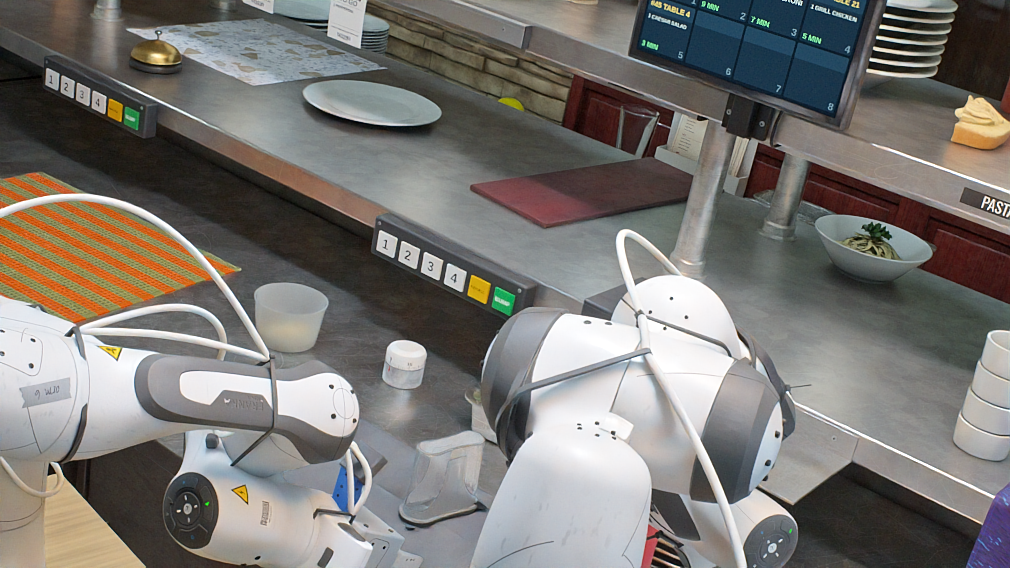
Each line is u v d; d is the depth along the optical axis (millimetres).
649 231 2336
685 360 951
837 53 1755
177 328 2177
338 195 2268
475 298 2086
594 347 958
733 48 1843
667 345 964
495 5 2205
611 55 2065
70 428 1127
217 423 1204
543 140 2708
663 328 1024
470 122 2729
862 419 1816
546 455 884
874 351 2035
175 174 2789
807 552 1909
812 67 1780
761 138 1929
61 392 1112
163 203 2637
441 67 4829
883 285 2303
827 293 2220
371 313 2358
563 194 2403
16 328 1123
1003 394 1732
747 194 4218
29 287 2206
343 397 1309
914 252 2340
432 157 2486
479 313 2439
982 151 1908
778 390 1299
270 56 2897
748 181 4206
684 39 1886
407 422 2037
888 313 2188
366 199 2232
